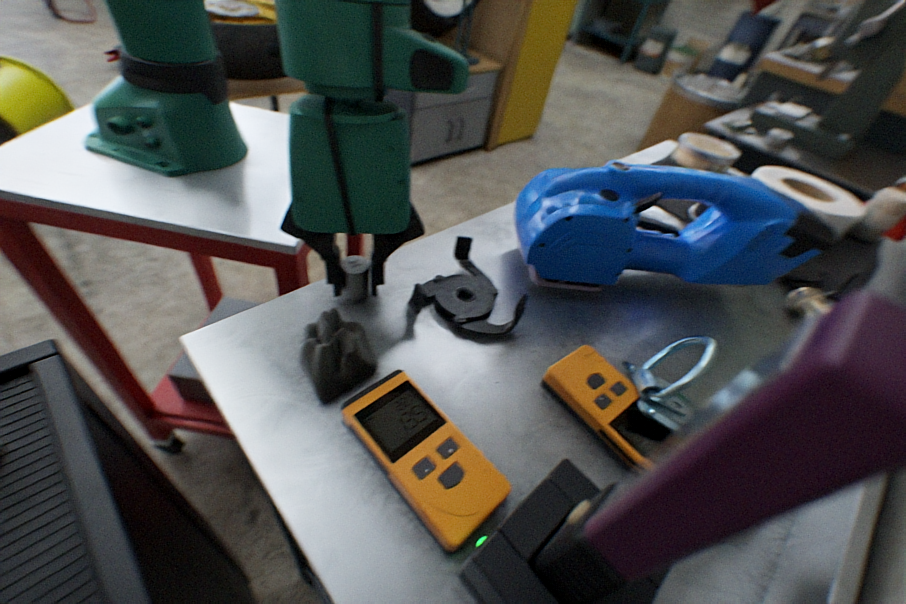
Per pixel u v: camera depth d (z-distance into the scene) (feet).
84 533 0.806
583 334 1.443
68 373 1.030
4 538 0.804
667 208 2.186
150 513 1.154
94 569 0.791
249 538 3.284
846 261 2.072
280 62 5.078
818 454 0.325
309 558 0.858
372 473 0.998
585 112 11.742
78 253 5.100
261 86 5.436
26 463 0.896
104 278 4.890
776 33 14.386
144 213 1.748
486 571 0.741
